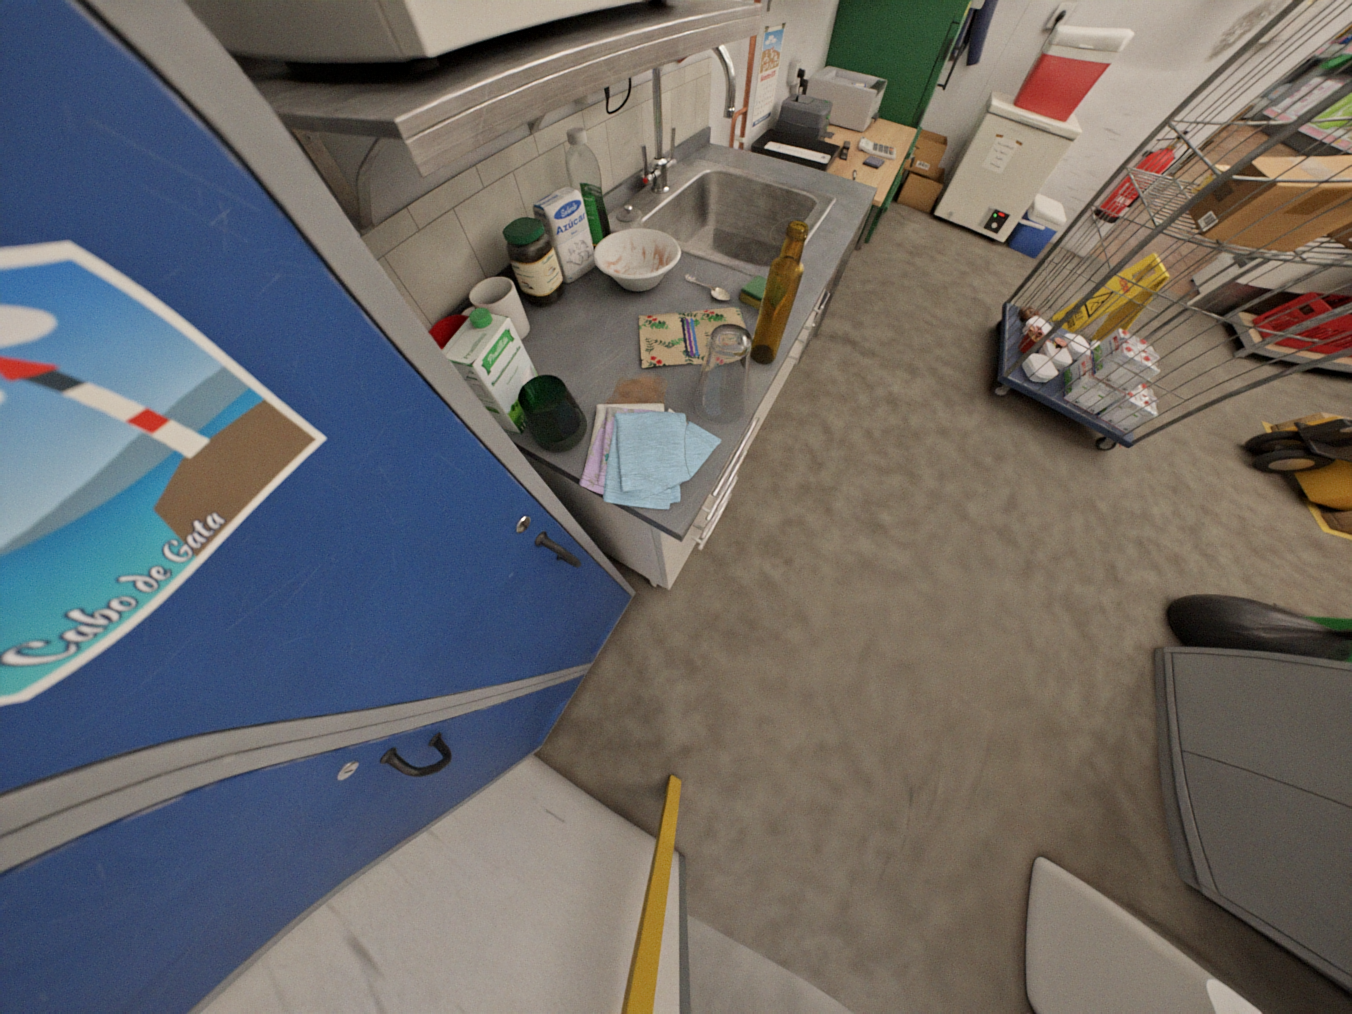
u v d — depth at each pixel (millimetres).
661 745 1100
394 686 303
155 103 80
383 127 168
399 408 203
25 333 78
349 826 310
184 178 88
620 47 252
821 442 1610
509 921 468
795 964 805
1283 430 1578
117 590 109
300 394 150
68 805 125
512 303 603
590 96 612
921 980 776
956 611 1272
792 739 1102
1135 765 984
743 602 1305
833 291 1641
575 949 477
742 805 1018
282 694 196
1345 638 904
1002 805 968
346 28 180
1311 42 1483
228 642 155
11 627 95
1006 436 1629
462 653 393
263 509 153
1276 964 806
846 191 948
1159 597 1248
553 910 536
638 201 899
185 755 151
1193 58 1577
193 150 87
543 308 709
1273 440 1503
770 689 1173
